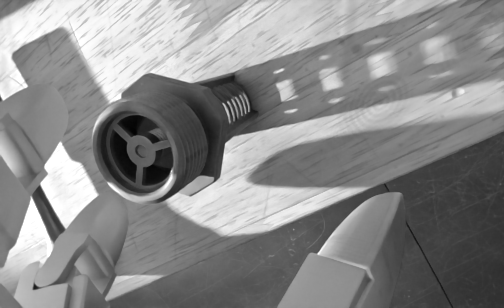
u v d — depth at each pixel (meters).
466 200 0.997
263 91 0.189
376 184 0.184
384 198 0.117
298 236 1.167
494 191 0.971
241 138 0.199
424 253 1.066
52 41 0.218
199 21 0.189
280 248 1.196
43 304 0.152
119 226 0.195
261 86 0.188
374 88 0.173
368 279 0.099
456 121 0.167
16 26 0.223
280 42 0.180
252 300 1.277
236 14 0.183
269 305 1.262
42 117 0.157
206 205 0.215
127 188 0.139
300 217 0.200
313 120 0.185
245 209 0.209
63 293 0.154
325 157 0.188
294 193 0.198
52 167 0.242
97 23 0.206
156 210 0.226
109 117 0.133
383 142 0.178
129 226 0.235
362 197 1.077
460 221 1.015
